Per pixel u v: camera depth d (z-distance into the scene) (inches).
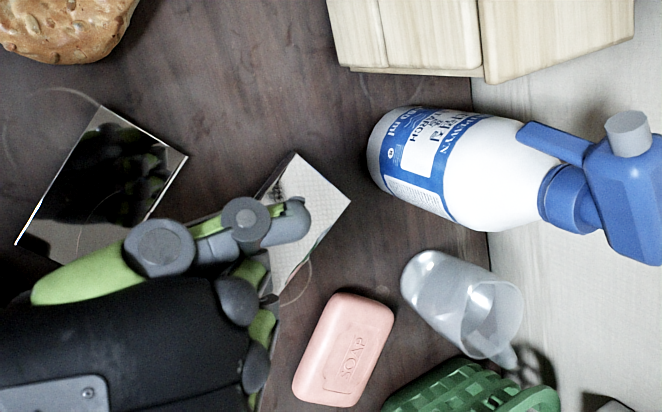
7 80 10.59
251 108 13.16
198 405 5.99
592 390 16.90
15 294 11.09
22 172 11.20
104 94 11.54
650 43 10.98
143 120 12.07
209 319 6.05
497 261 19.09
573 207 9.60
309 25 13.27
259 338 7.02
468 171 11.22
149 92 11.96
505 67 9.09
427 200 12.74
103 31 10.26
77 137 11.53
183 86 12.27
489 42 8.87
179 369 5.83
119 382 5.55
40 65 10.80
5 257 11.49
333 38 13.66
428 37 9.79
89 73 11.28
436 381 18.06
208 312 6.06
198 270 6.90
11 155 11.01
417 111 13.91
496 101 16.05
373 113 14.84
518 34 9.03
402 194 13.97
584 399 17.44
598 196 8.69
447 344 18.96
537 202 10.32
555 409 16.41
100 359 5.47
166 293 6.00
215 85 12.60
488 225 11.74
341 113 14.37
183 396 5.88
